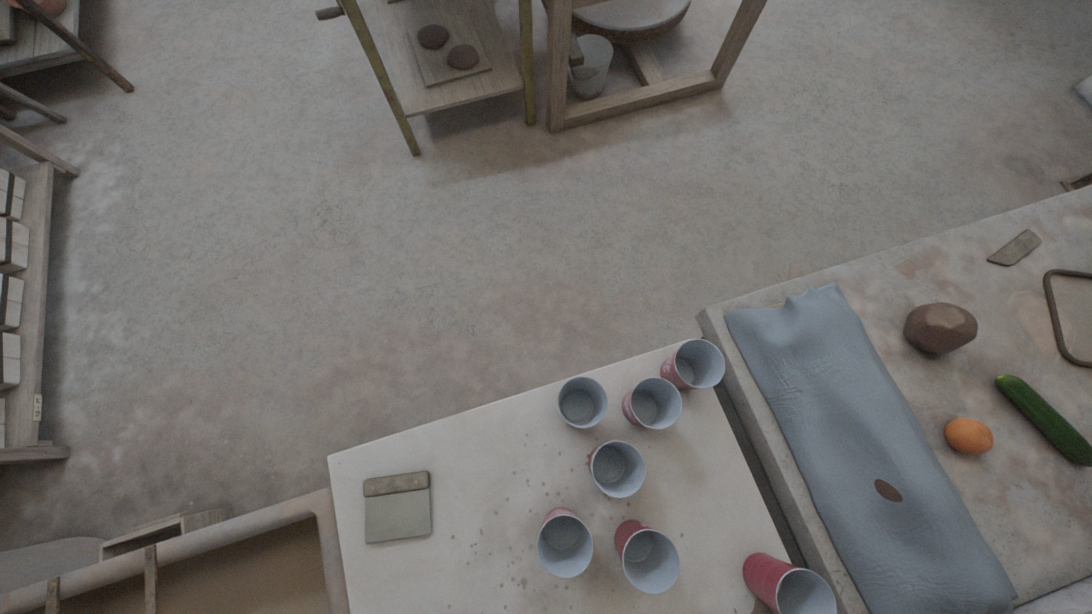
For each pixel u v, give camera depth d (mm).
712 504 719
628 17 1831
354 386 1535
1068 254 827
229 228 1746
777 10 2110
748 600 674
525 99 1752
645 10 1843
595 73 1775
